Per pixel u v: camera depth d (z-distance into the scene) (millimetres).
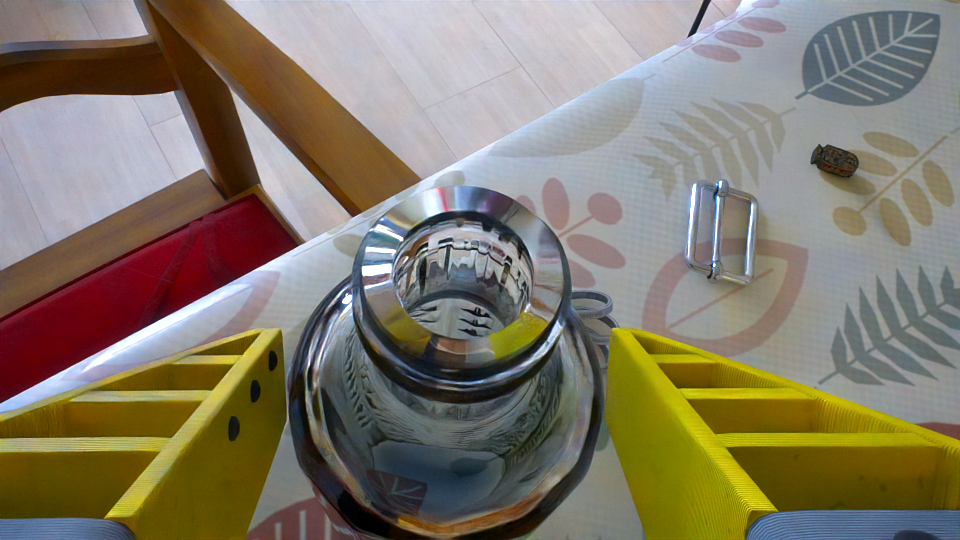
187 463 85
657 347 128
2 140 1182
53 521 70
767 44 335
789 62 331
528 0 1391
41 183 1155
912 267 293
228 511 100
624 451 124
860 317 282
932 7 350
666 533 100
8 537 68
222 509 98
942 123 324
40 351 558
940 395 271
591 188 295
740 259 288
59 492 86
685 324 275
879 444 89
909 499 90
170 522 80
